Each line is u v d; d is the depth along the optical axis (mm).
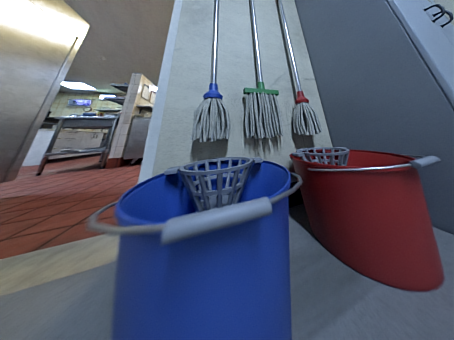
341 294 237
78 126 1704
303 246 342
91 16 2022
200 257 127
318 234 350
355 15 617
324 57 783
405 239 248
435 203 379
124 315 128
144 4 1892
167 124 476
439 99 379
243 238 142
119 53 2885
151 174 413
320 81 805
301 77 815
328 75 751
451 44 580
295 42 917
